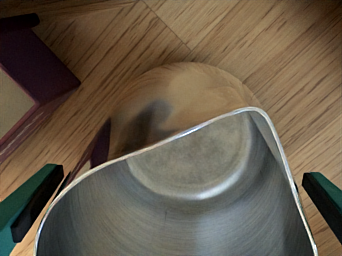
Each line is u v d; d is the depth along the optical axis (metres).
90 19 0.169
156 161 0.191
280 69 0.169
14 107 0.184
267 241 0.127
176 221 0.178
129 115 0.096
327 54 0.165
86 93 0.182
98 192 0.147
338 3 0.157
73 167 0.089
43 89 0.140
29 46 0.157
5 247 0.074
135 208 0.173
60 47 0.175
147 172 0.193
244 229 0.149
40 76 0.146
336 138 0.179
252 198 0.164
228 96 0.090
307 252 0.090
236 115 0.178
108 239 0.136
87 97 0.183
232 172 0.188
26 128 0.155
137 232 0.156
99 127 0.106
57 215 0.098
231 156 0.186
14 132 0.138
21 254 0.223
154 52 0.172
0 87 0.181
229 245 0.147
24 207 0.083
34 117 0.145
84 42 0.173
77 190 0.121
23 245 0.220
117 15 0.167
